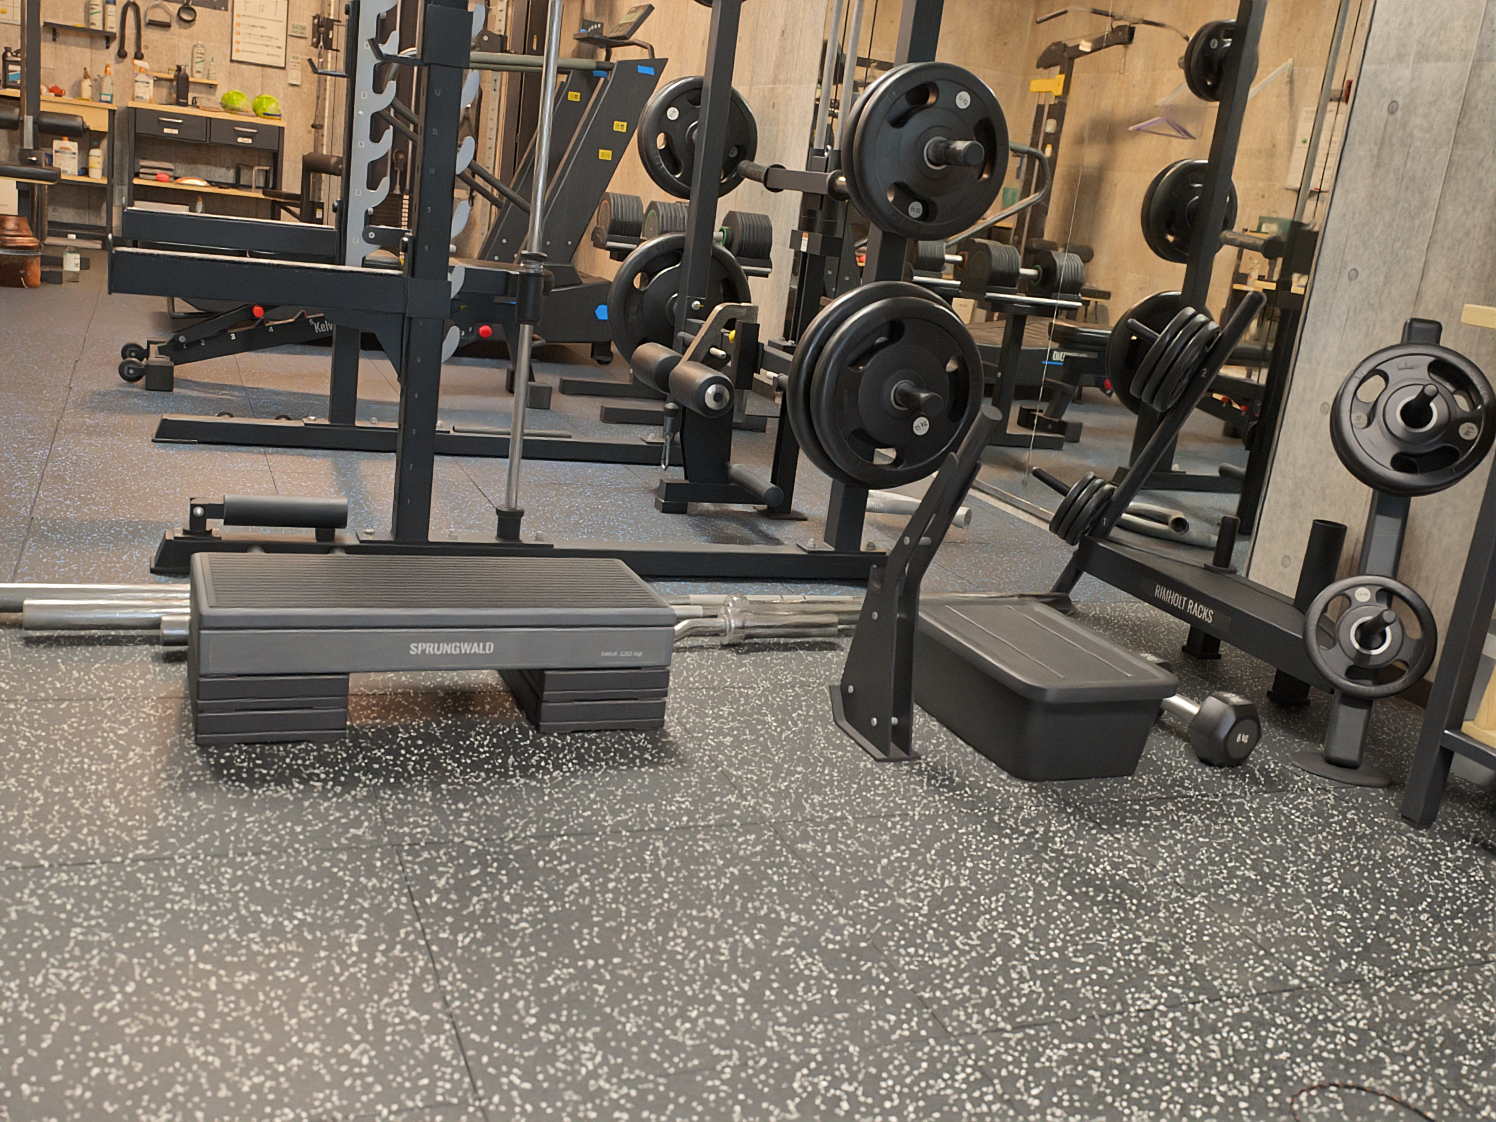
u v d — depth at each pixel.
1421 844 2.140
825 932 1.651
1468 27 2.743
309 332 4.642
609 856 1.764
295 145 8.680
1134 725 2.213
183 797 1.766
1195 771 2.315
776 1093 1.343
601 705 2.134
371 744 1.995
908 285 2.952
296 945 1.480
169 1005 1.351
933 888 1.794
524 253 2.719
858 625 2.278
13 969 1.373
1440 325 2.478
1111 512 3.057
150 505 3.043
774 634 2.649
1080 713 2.158
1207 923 1.798
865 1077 1.386
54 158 7.917
